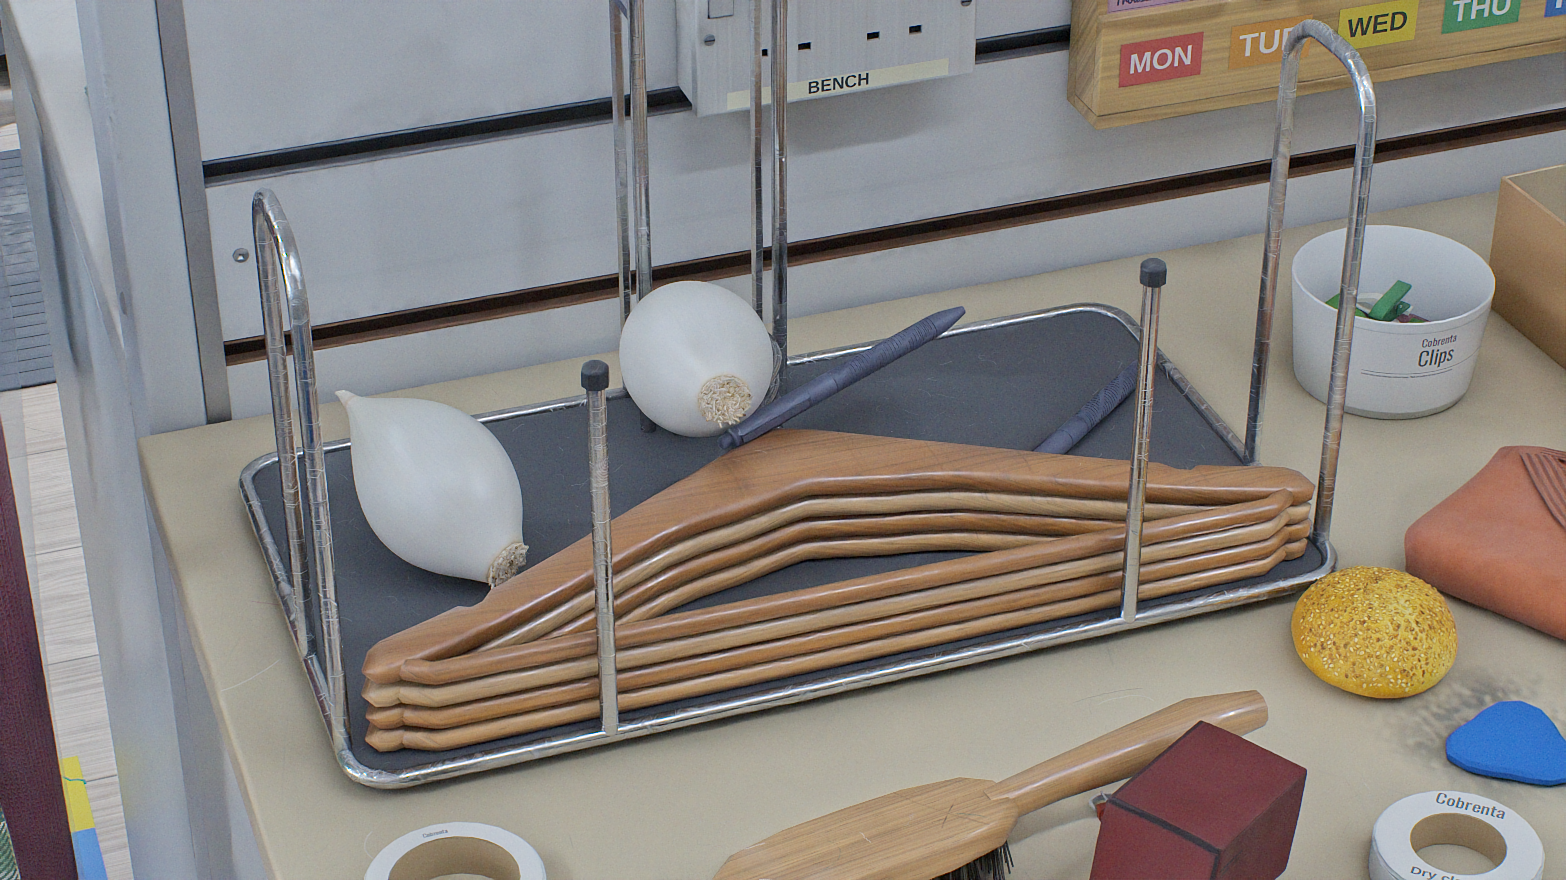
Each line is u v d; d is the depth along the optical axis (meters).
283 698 1.324
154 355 1.486
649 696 1.291
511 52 1.466
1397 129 1.673
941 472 1.369
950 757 1.288
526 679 1.263
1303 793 1.267
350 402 1.390
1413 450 1.486
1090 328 1.561
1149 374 1.275
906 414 1.492
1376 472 1.470
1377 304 1.518
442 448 1.344
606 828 1.250
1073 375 1.522
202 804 1.628
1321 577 1.373
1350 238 1.309
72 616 2.895
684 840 1.243
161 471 1.475
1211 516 1.347
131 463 1.663
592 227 1.533
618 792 1.269
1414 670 1.305
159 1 1.391
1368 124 1.278
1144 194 1.656
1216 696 1.250
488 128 1.500
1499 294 1.590
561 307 1.551
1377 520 1.436
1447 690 1.326
